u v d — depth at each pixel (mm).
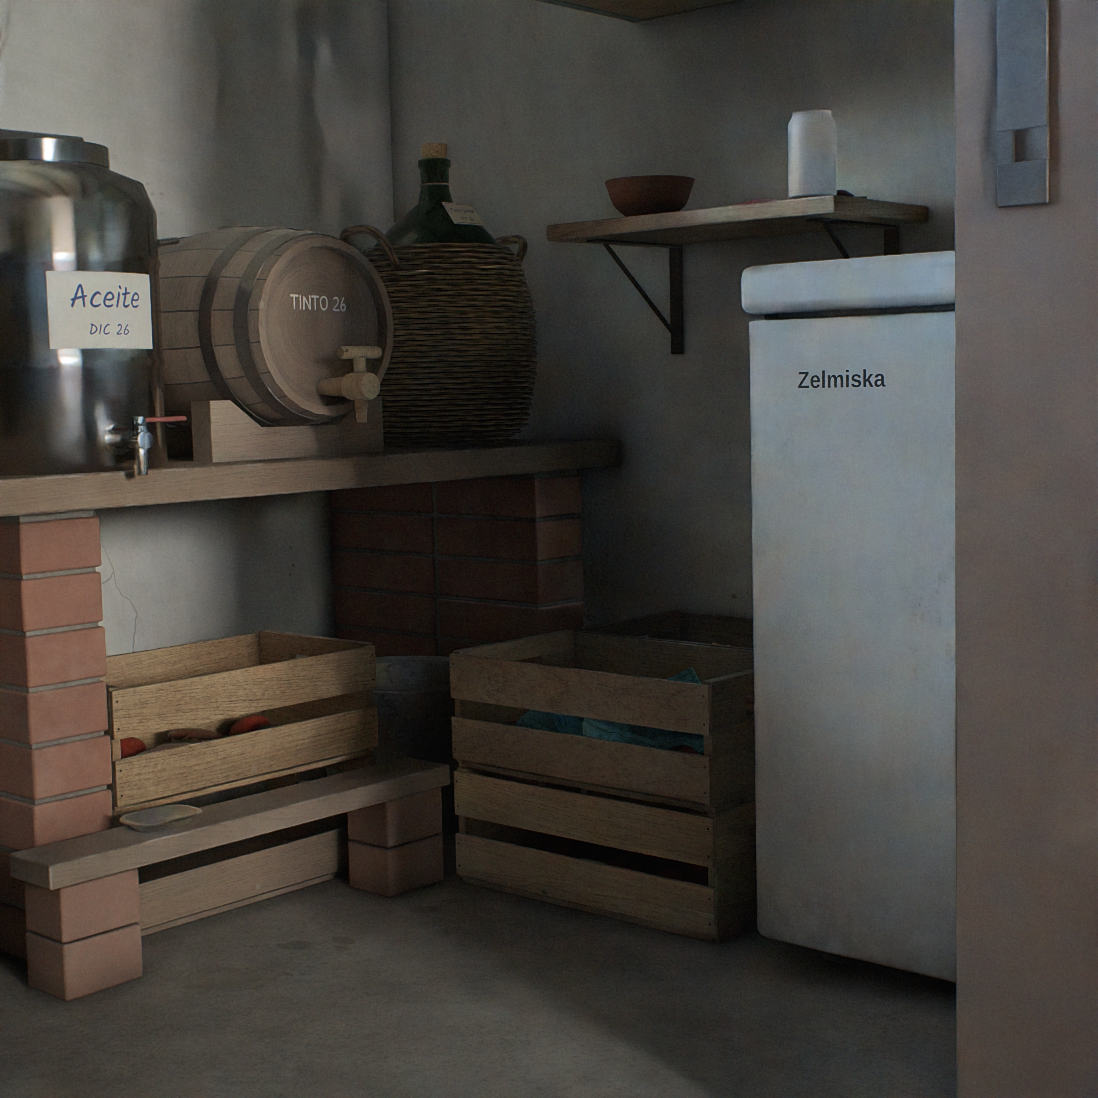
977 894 1399
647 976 2087
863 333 1926
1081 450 1304
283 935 2277
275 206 3026
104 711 2204
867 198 2556
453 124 3110
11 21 2632
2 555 2136
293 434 2482
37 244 2114
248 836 2233
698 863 2195
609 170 2879
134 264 2197
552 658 2611
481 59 3051
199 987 2086
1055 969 1356
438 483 2945
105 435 2162
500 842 2430
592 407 2949
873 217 2389
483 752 2436
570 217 2945
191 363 2423
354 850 2471
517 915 2338
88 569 2183
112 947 2090
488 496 2868
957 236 1361
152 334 2241
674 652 2516
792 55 2621
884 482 1925
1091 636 1311
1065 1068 1357
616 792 2292
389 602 3051
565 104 2930
